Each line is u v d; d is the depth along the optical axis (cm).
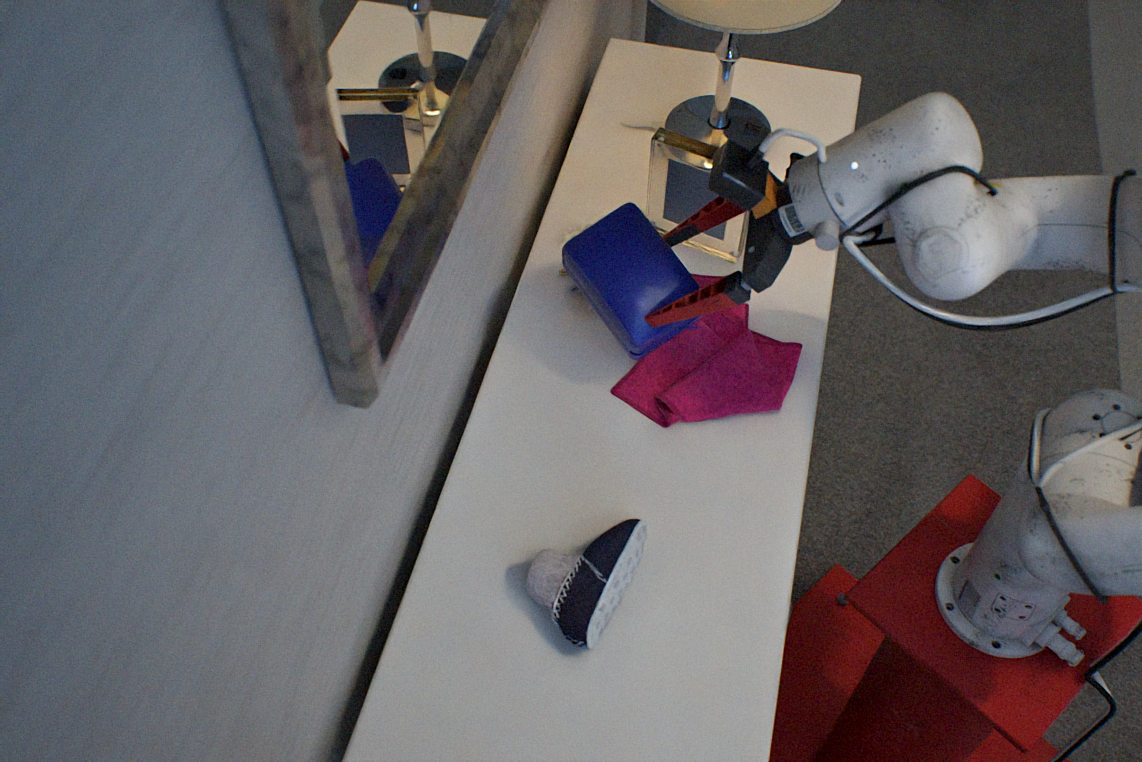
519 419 105.9
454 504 100.2
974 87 261.7
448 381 104.9
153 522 53.8
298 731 81.6
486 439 104.5
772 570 96.1
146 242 48.3
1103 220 81.2
